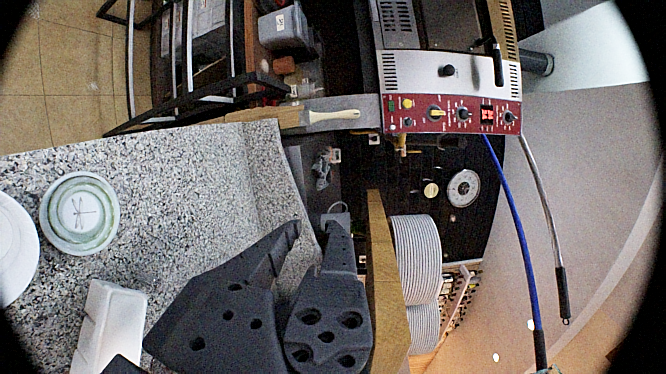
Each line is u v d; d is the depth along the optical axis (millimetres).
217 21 662
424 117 504
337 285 53
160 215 259
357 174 1618
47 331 67
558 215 721
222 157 438
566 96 588
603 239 410
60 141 398
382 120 531
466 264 1683
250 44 648
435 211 1591
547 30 658
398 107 511
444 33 426
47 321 70
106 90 580
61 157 108
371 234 510
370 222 573
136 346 120
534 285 344
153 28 669
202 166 369
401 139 616
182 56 429
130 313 128
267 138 516
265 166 540
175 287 263
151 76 764
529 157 436
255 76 420
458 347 1676
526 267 389
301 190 597
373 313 294
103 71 540
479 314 1460
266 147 524
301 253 607
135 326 128
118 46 581
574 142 588
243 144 529
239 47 948
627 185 314
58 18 278
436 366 2094
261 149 528
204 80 876
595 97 417
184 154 318
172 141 288
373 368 243
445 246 1668
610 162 388
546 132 798
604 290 380
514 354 810
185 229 312
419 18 421
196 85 892
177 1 590
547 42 695
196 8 645
